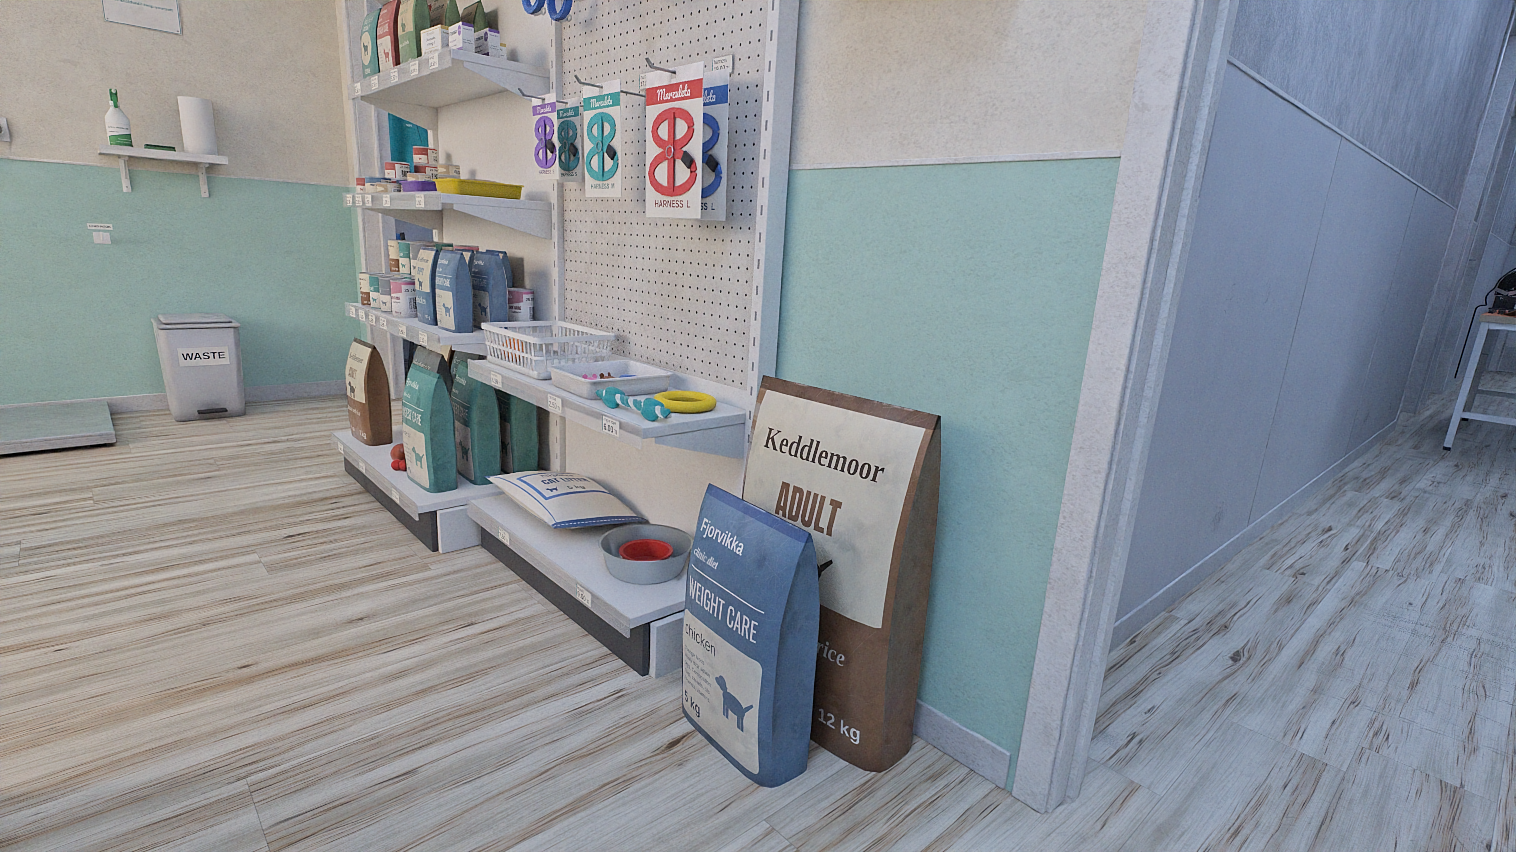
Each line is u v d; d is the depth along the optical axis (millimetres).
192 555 1885
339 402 3517
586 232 1908
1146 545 1696
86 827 1048
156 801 1101
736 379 1544
